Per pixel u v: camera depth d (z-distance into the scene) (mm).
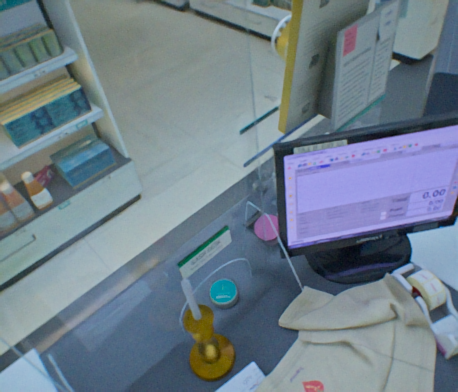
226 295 821
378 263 843
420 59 3277
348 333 745
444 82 1360
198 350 752
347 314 773
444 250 865
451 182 732
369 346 723
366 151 656
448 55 1409
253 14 3638
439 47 1477
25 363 815
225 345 754
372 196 725
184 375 737
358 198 723
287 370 723
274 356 745
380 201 737
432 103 1430
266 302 822
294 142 635
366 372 695
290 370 723
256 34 3830
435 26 3034
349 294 807
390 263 841
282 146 631
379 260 847
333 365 721
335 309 787
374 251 861
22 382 788
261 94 3149
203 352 705
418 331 744
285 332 775
